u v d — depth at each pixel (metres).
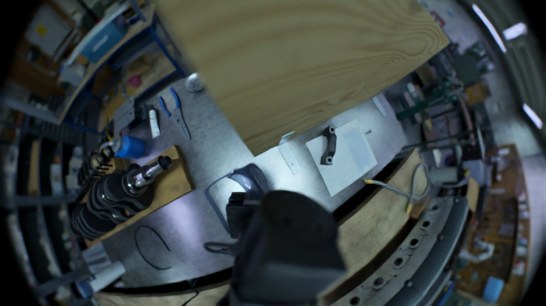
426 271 0.129
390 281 0.186
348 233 0.319
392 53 0.101
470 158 1.082
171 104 0.354
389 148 0.418
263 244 0.052
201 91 0.373
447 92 0.506
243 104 0.084
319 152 0.379
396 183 0.365
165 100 0.354
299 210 0.081
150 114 0.316
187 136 0.337
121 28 0.323
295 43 0.051
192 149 0.341
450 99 0.553
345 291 0.281
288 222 0.071
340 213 0.523
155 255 0.262
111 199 0.141
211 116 0.363
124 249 0.234
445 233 0.164
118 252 0.222
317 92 0.130
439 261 0.120
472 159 1.015
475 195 0.596
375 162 0.398
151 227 0.280
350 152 0.392
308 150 0.378
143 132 0.327
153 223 0.284
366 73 0.137
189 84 0.367
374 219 0.334
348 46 0.068
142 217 0.271
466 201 0.160
